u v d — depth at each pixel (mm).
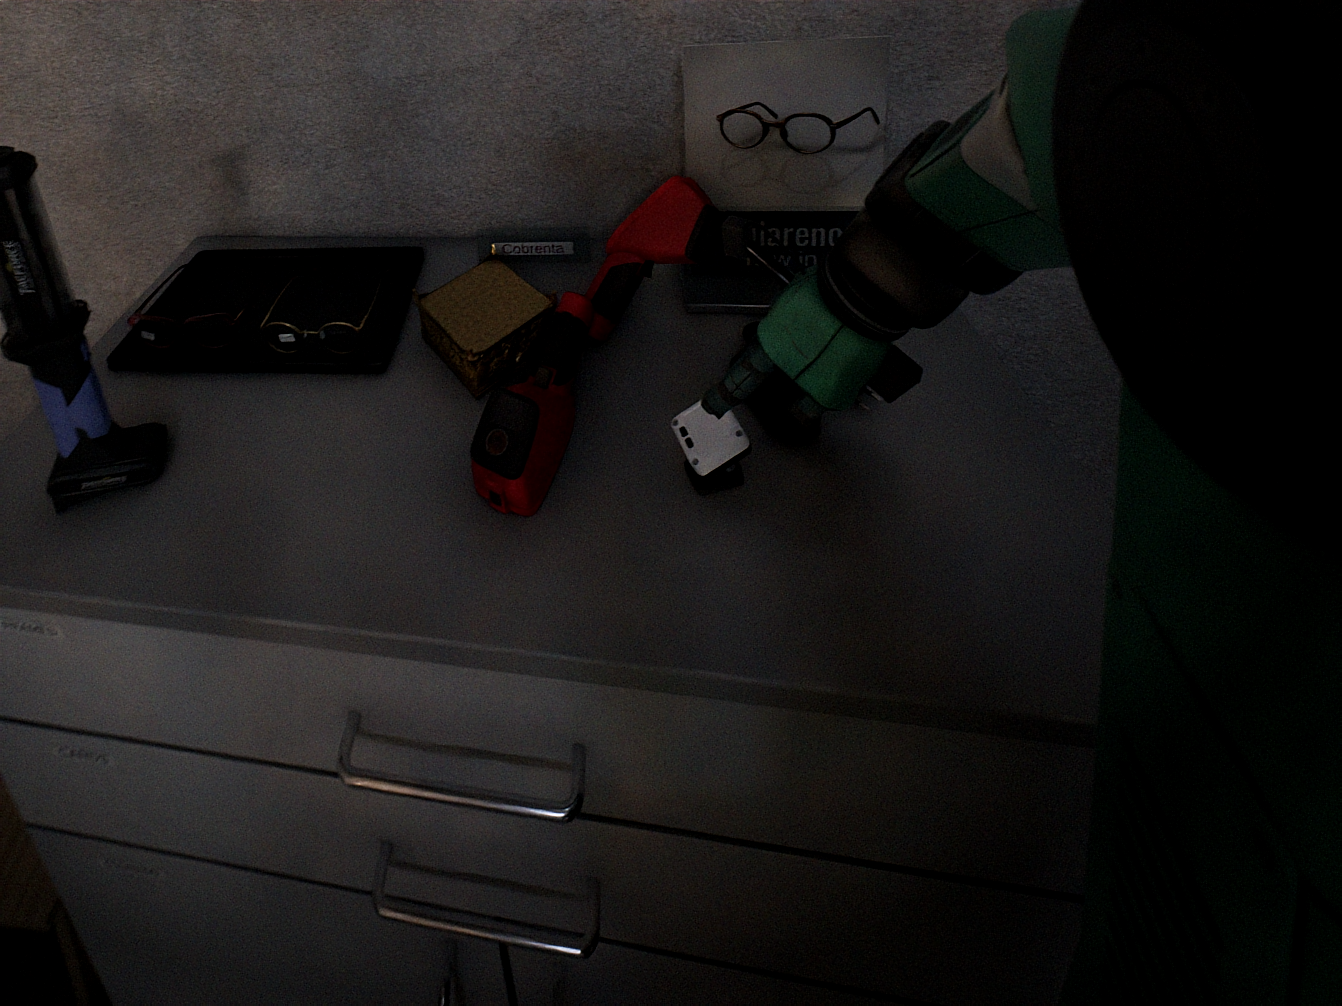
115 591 514
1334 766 94
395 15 837
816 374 406
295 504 567
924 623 439
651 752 467
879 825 451
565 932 553
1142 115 117
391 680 491
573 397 626
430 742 505
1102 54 131
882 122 686
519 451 529
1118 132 125
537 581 489
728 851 485
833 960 502
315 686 509
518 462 523
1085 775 407
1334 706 93
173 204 983
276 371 709
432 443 609
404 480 577
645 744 466
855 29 749
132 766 586
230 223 976
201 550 538
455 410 641
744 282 750
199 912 643
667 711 452
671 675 430
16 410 1177
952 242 343
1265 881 104
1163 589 130
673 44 789
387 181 910
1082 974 158
